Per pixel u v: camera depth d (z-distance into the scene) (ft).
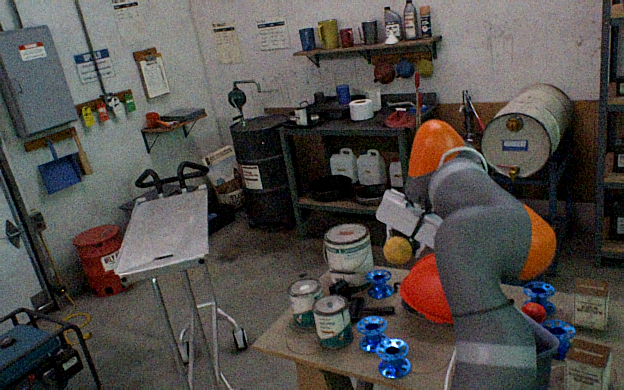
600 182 9.499
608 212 11.021
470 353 3.041
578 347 4.226
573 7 10.041
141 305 11.565
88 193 12.712
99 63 12.691
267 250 13.067
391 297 5.942
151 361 9.647
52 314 11.820
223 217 14.739
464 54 11.443
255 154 13.178
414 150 4.393
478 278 3.054
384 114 12.032
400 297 5.914
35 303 11.600
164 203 8.348
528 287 5.358
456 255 3.101
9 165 11.110
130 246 6.995
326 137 13.869
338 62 13.125
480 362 2.987
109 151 13.104
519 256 3.100
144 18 13.672
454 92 11.883
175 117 13.981
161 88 14.060
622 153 9.429
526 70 10.911
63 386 8.596
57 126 11.611
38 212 11.617
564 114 9.990
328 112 12.191
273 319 10.269
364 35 11.987
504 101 11.385
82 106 12.354
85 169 12.230
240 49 14.560
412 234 4.571
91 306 11.875
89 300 12.148
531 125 9.057
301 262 12.219
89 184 12.717
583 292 4.874
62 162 11.961
